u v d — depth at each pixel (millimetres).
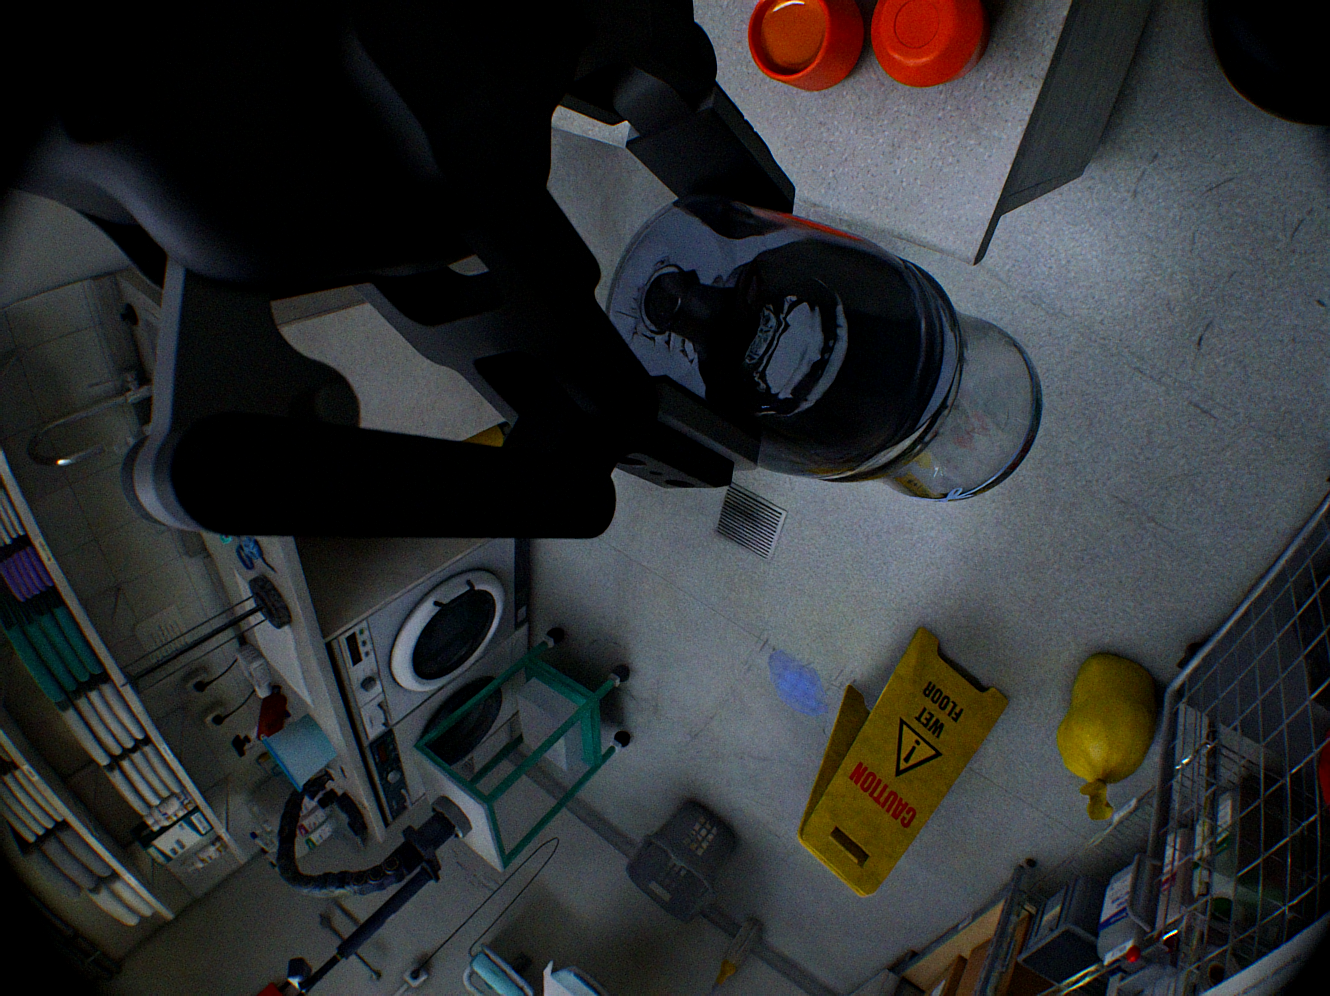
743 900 2979
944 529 1546
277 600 1714
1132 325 1132
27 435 1433
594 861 3238
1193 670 1178
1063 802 1701
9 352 1308
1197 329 1071
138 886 1997
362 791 2326
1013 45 370
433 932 2848
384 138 69
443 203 75
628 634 2493
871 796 1467
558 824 3352
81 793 1992
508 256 79
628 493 2122
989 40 376
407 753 2532
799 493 1737
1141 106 966
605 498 99
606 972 2853
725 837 2701
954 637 1668
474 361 102
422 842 2117
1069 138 653
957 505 1499
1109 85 762
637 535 2194
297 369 71
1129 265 1091
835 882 2486
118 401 1542
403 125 67
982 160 413
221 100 57
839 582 1799
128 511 1764
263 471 61
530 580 2717
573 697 2504
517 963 2733
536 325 89
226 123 57
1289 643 1080
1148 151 992
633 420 106
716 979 2902
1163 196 1010
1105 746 1275
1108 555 1348
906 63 360
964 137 413
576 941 2935
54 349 1407
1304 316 960
